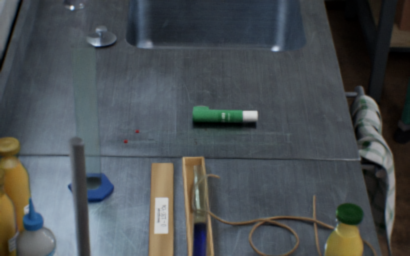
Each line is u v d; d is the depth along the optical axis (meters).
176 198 1.603
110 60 1.957
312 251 1.506
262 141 1.741
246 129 1.771
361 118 1.954
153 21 2.372
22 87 1.866
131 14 2.225
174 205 1.588
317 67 1.957
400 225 2.893
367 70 3.615
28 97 1.838
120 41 2.021
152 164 1.668
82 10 2.127
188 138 1.743
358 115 1.981
